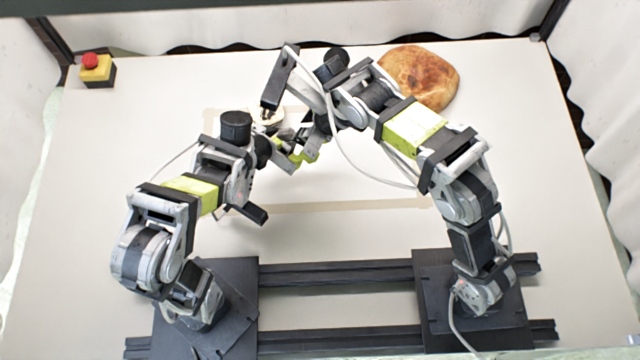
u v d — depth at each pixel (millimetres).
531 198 1034
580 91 1110
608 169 1032
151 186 619
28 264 999
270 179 1073
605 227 999
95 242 1017
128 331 931
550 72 1187
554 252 978
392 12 1155
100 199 1063
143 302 955
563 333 906
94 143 1130
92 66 1148
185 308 742
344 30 1199
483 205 633
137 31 1170
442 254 935
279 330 885
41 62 1149
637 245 946
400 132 651
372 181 1063
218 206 717
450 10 1172
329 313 935
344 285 959
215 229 1022
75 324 940
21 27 1075
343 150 716
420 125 652
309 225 1020
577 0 1085
